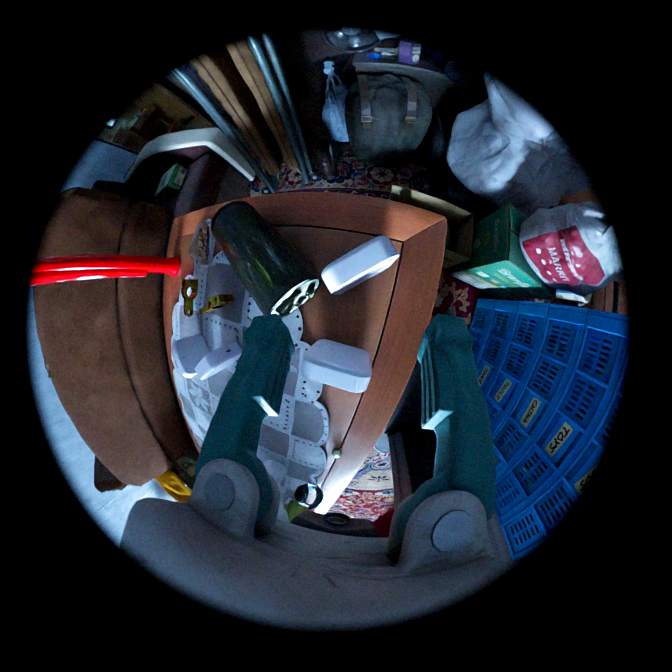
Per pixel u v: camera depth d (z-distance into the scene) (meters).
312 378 0.143
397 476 0.310
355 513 1.090
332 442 0.243
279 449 0.276
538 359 0.199
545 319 0.186
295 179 0.608
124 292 0.269
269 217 0.190
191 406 0.337
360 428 0.224
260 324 0.063
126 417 0.273
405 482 0.277
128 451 0.236
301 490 0.254
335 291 0.137
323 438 0.241
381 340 0.193
